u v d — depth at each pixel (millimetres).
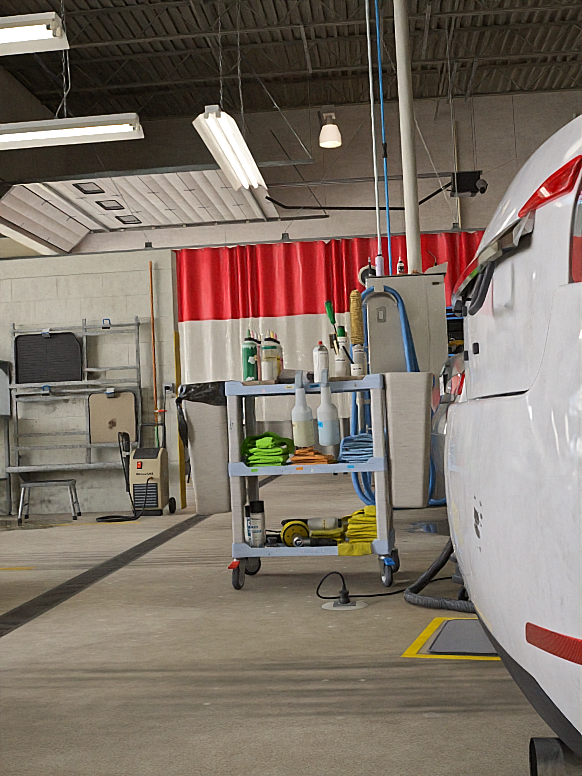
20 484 7305
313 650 2801
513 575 1144
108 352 8001
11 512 8035
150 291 7942
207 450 3971
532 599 1084
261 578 4164
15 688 2504
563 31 13029
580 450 958
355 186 15660
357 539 3991
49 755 1966
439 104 15573
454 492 1577
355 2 11883
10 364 8080
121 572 4510
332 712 2190
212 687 2446
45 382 7944
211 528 6301
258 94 15154
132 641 3021
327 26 12680
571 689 1032
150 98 14778
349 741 1983
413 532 5584
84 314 8032
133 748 1994
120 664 2727
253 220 15569
